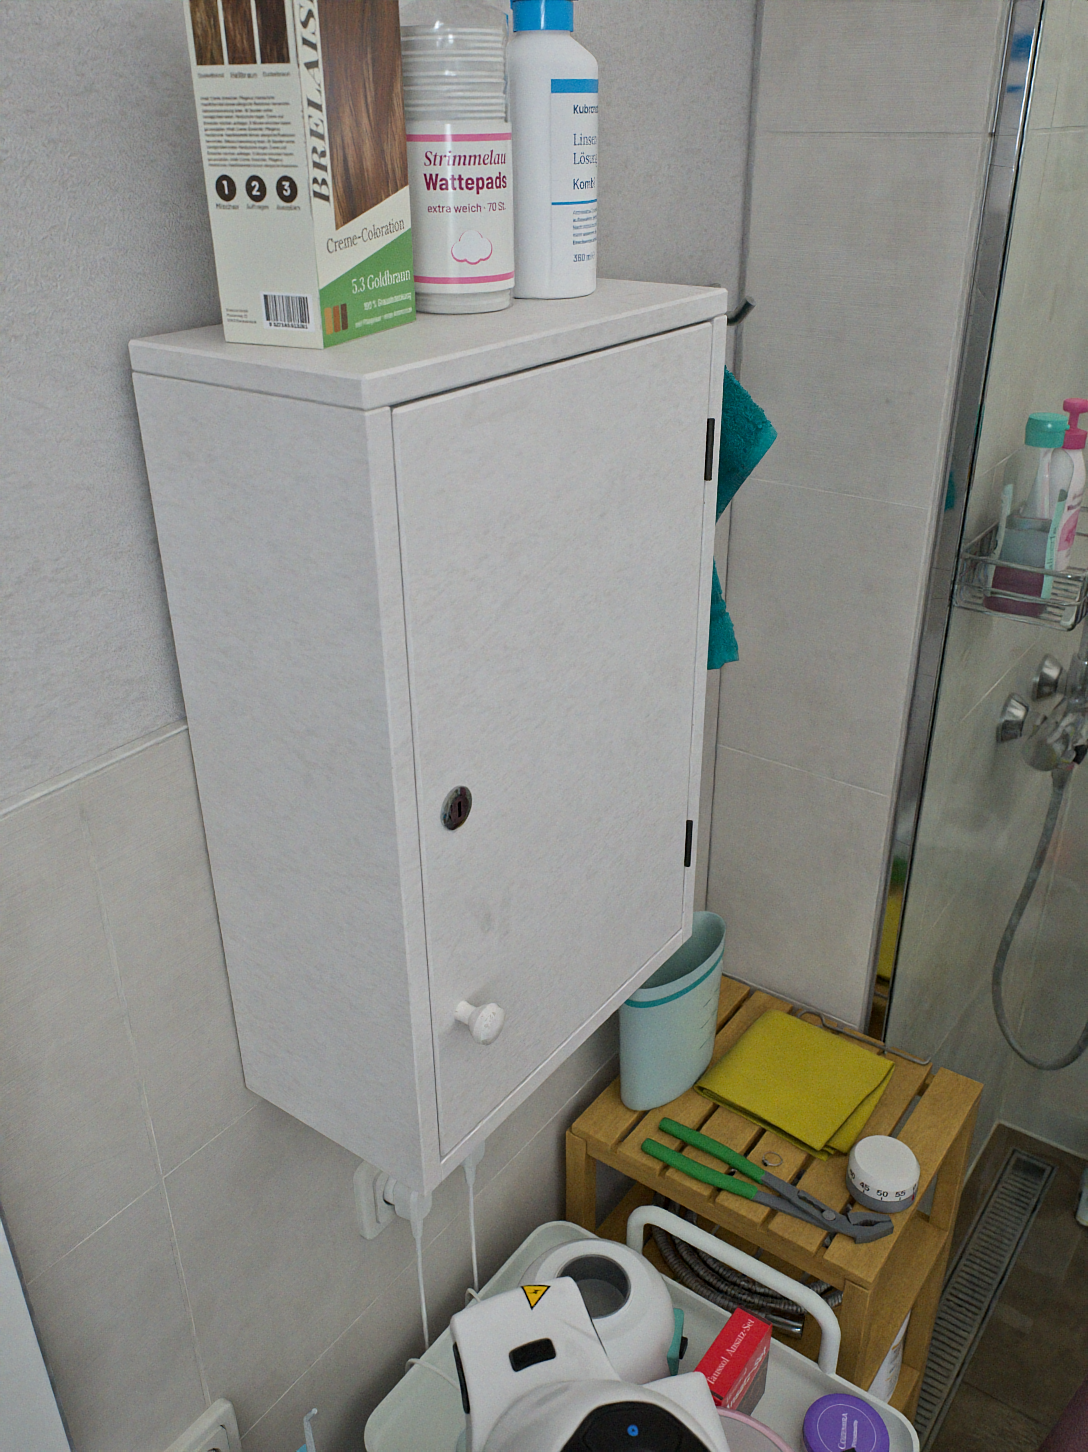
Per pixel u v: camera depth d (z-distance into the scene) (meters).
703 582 0.844
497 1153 1.178
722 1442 0.618
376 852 0.653
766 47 1.031
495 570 0.644
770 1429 0.948
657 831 0.889
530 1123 1.218
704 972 1.217
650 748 0.845
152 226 0.625
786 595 1.218
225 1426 0.919
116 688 0.683
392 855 0.646
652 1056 1.217
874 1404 1.043
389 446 0.553
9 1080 0.682
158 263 0.633
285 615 0.623
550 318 0.664
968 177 0.977
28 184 0.567
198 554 0.647
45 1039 0.695
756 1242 1.148
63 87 0.568
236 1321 0.911
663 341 0.719
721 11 0.990
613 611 0.755
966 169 0.975
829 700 1.235
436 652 0.622
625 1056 1.224
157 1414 0.865
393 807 0.630
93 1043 0.725
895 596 1.150
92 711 0.674
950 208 0.993
